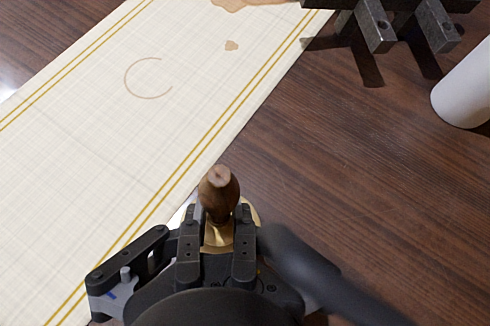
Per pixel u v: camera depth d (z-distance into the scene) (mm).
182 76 371
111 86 360
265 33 404
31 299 268
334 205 319
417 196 328
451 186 334
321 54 396
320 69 387
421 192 330
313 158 339
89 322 267
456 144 355
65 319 263
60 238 291
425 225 316
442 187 333
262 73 378
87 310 268
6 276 274
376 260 300
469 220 321
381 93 377
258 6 422
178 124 345
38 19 394
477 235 315
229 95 363
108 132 337
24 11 398
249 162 333
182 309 102
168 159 328
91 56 374
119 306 142
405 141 353
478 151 353
